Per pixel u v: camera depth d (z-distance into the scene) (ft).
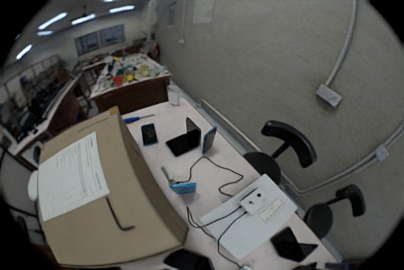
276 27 1.872
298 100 2.559
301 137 1.988
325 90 1.740
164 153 1.669
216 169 1.579
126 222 0.431
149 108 2.354
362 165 1.273
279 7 1.343
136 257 0.274
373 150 0.988
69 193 0.408
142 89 3.777
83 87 5.203
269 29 2.058
